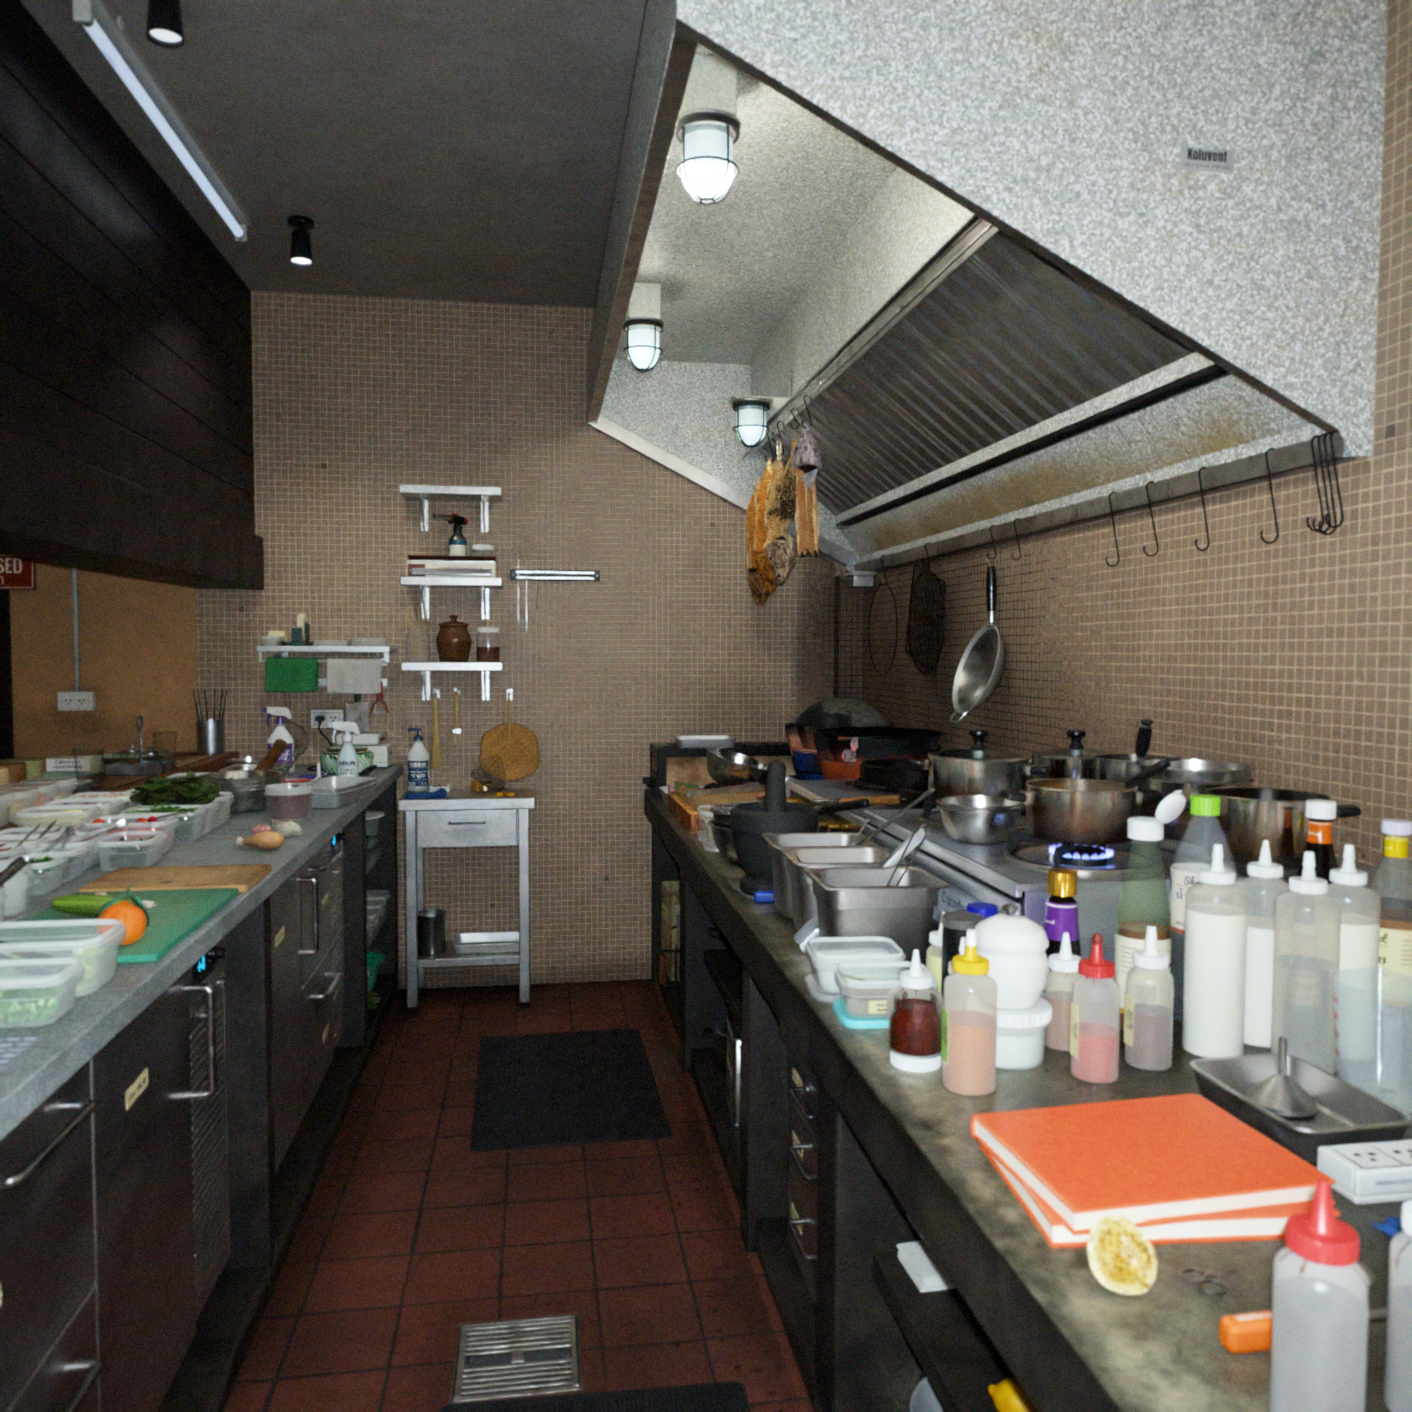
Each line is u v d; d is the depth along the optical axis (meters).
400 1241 2.528
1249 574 2.078
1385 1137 1.236
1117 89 1.675
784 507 3.528
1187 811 1.959
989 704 3.276
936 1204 1.212
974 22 1.636
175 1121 1.776
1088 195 1.676
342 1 2.323
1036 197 1.664
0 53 2.233
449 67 2.584
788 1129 2.335
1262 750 2.043
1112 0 1.667
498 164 3.098
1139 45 1.677
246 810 3.019
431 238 3.656
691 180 2.184
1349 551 1.822
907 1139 1.307
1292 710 1.961
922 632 3.719
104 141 2.770
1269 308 1.731
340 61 2.559
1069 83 1.663
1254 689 2.065
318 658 4.108
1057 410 2.583
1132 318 2.093
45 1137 1.308
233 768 3.294
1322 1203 0.789
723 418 4.471
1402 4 1.706
